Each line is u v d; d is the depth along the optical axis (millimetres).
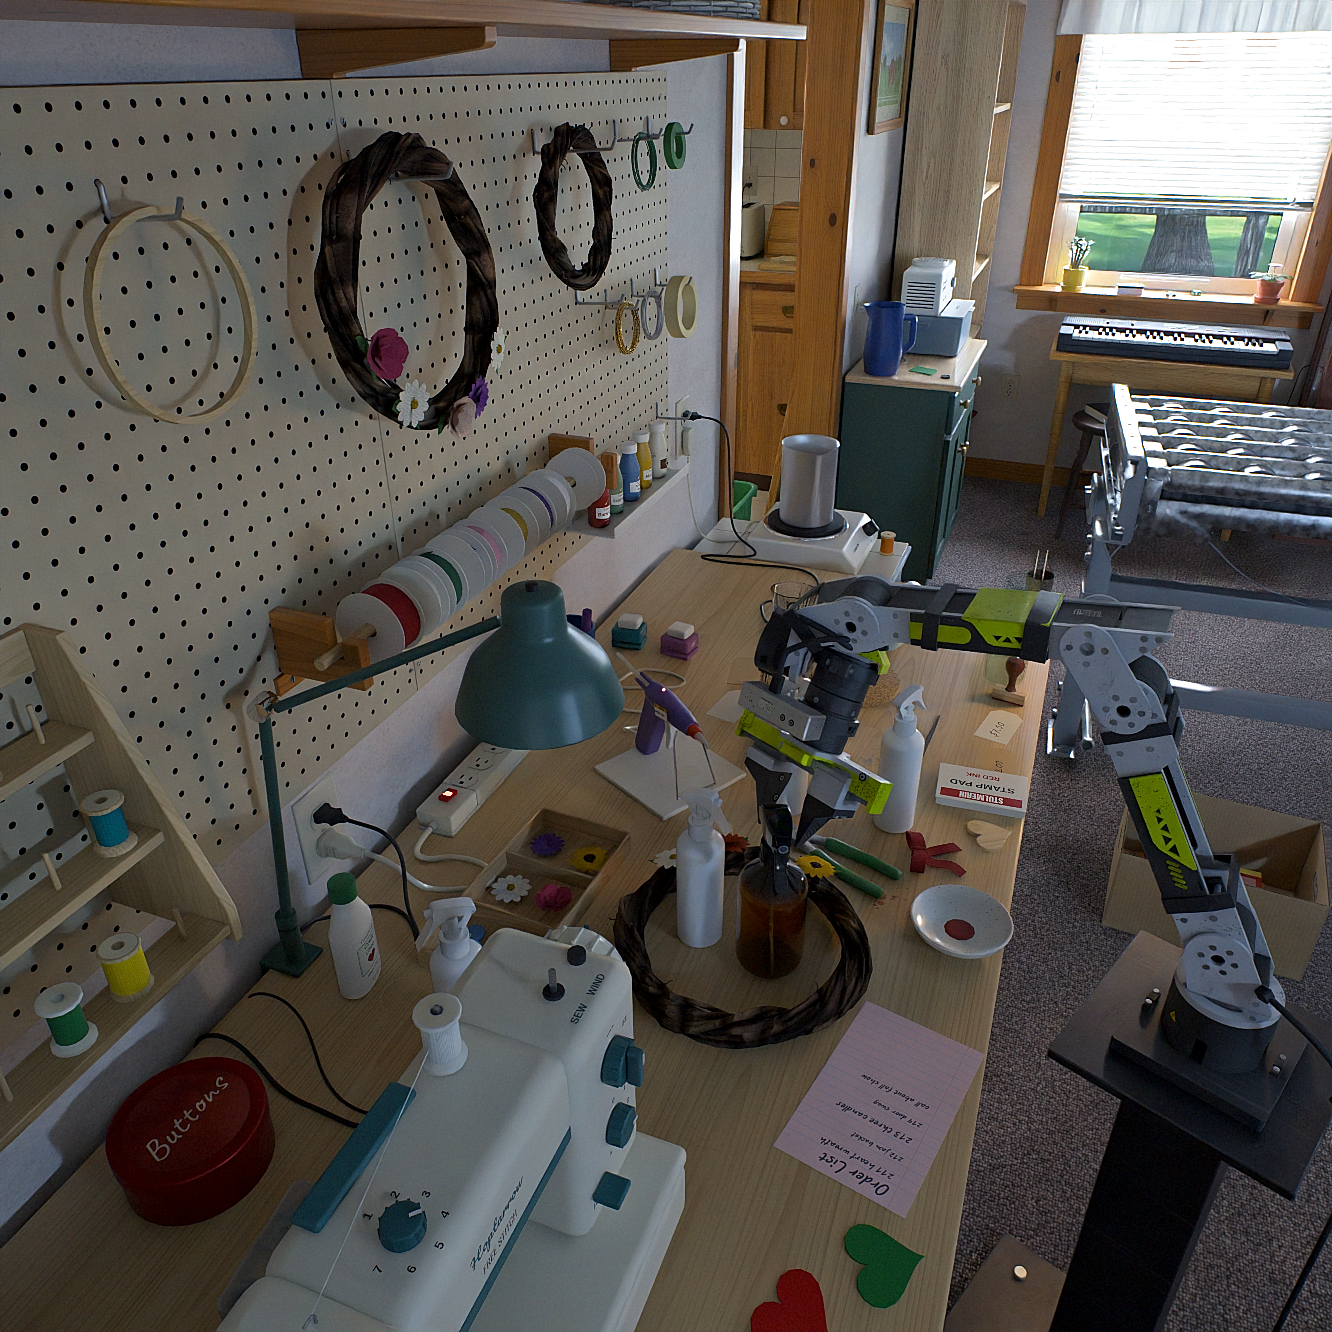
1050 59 3894
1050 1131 1830
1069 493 3995
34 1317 828
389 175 985
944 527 3762
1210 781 2713
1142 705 888
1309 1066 1020
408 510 1232
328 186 951
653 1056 1043
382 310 1122
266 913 1158
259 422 982
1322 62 3637
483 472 1375
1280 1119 969
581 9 953
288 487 1035
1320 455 2558
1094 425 3859
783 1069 1029
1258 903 2083
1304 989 2106
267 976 1136
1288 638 3379
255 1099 931
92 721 805
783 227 4259
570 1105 713
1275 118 3756
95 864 803
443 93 1154
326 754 1168
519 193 1336
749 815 1375
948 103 3513
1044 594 948
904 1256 866
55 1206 909
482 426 1352
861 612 977
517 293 1375
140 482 868
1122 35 3804
